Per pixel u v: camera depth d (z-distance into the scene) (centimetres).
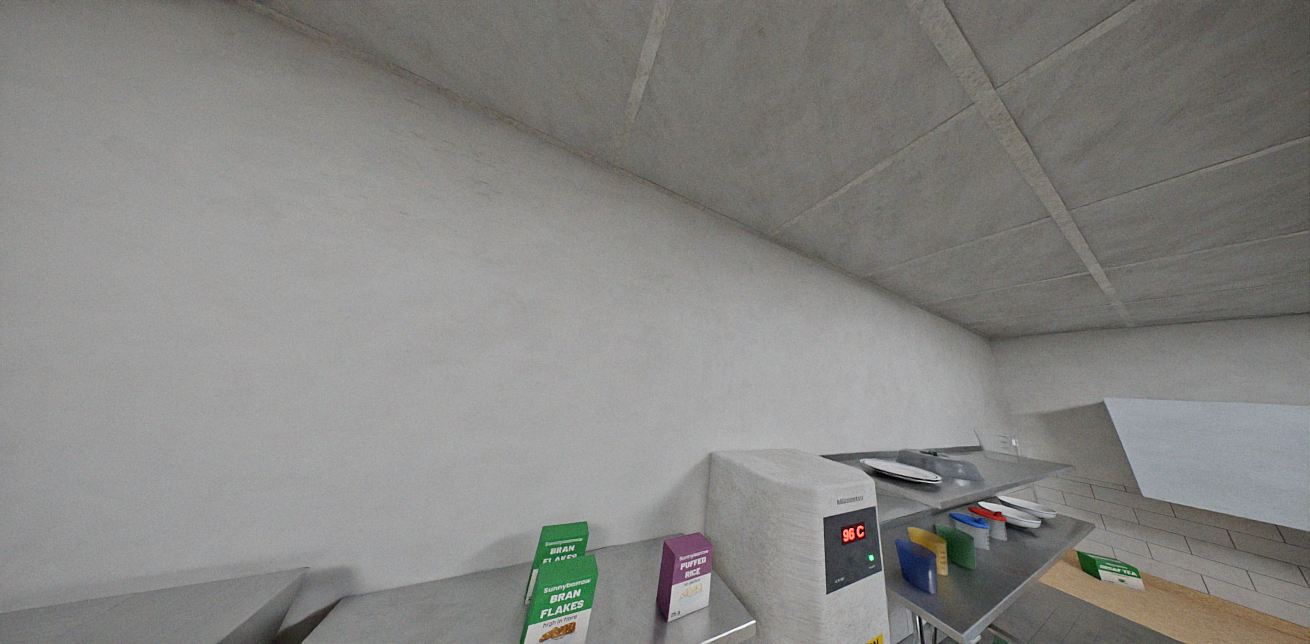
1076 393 150.4
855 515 44.8
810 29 38.2
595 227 61.1
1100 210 65.8
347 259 40.0
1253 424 99.3
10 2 31.5
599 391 52.8
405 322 41.4
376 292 40.7
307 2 40.3
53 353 27.6
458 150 51.1
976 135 50.7
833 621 37.6
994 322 153.8
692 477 57.7
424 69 48.1
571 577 29.7
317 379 35.7
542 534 37.1
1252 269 83.4
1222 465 101.9
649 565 42.8
